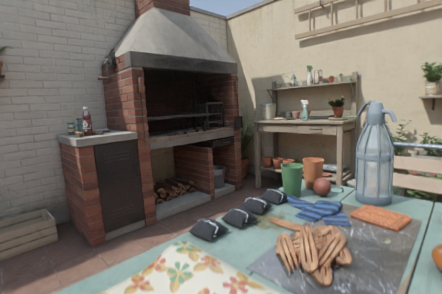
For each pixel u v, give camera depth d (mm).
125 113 2329
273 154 3593
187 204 2676
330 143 2963
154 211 2374
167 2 2679
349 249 515
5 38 2068
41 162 2315
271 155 3621
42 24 2249
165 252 508
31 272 1677
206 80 3339
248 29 3621
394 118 677
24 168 2223
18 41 2133
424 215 640
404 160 1144
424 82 2228
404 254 482
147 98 2969
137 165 2231
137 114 2198
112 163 2071
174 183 2958
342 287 409
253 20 3536
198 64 2643
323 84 2721
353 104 2652
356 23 2515
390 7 2338
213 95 3274
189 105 3182
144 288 430
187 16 2864
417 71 2255
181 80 3289
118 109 2449
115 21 2722
